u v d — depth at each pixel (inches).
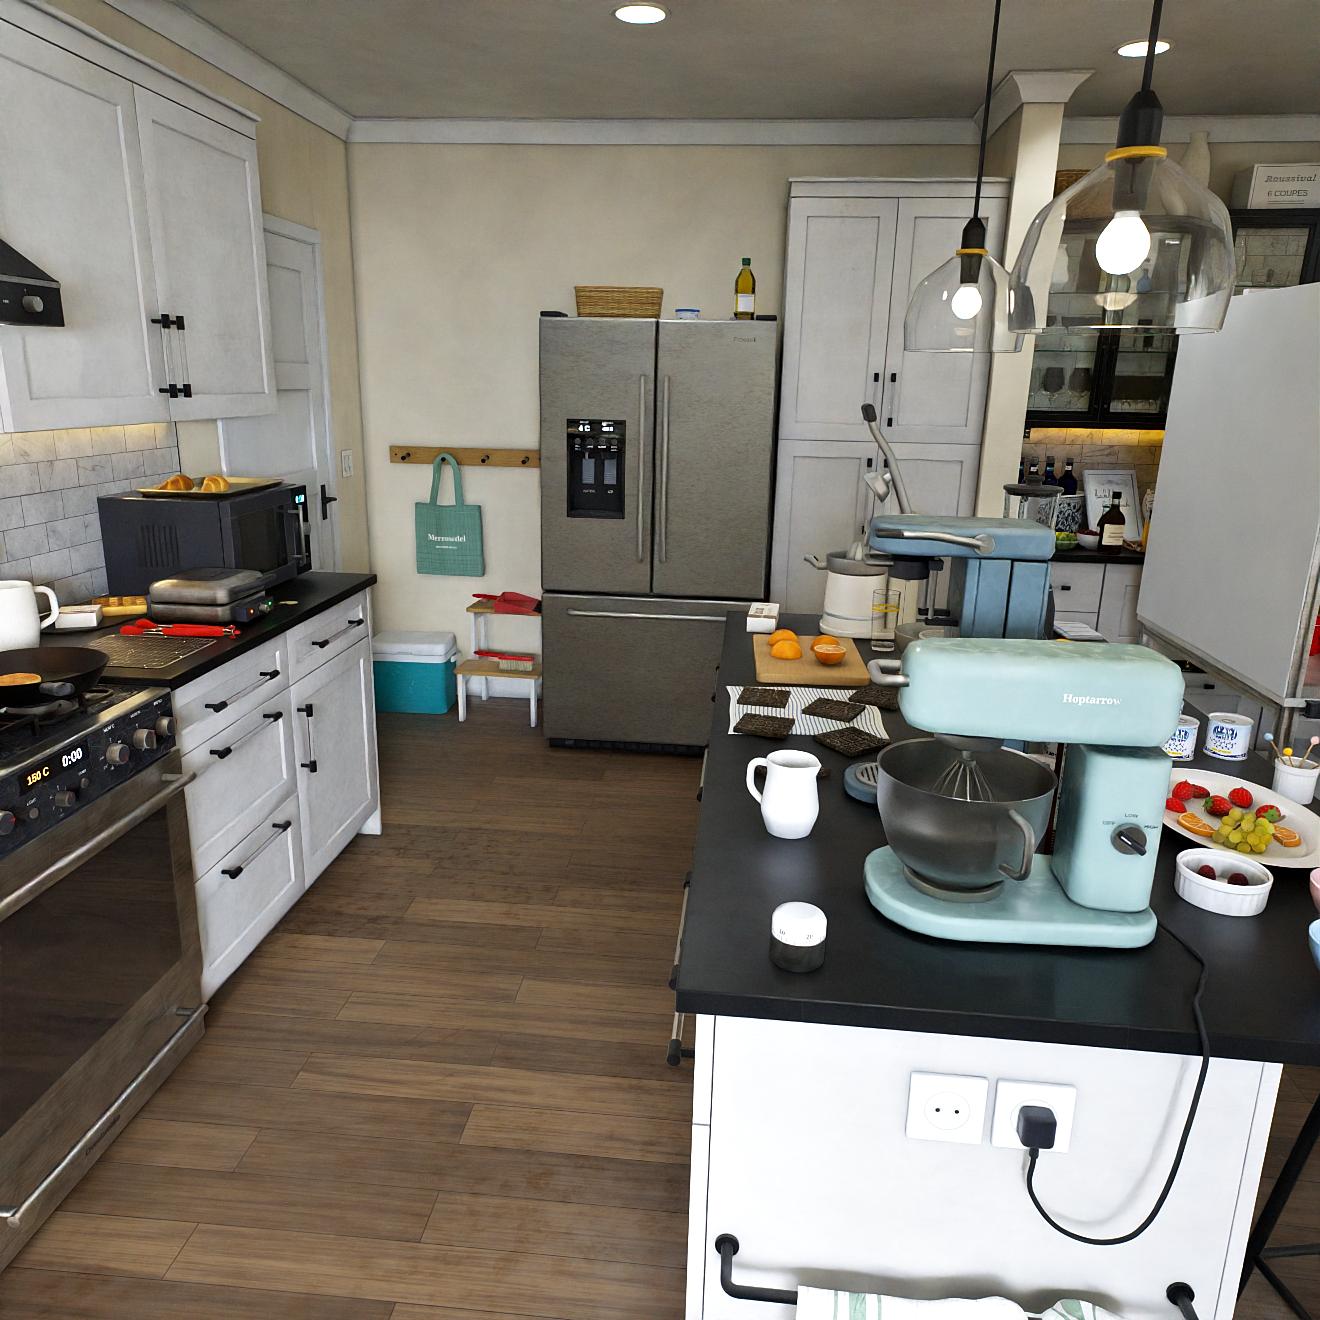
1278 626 113.32
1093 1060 44.27
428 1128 86.36
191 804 91.75
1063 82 140.37
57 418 87.22
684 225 175.20
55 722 75.25
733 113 164.62
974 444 157.91
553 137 172.96
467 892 125.21
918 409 156.72
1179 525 138.86
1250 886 50.88
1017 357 151.38
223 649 95.06
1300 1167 62.49
